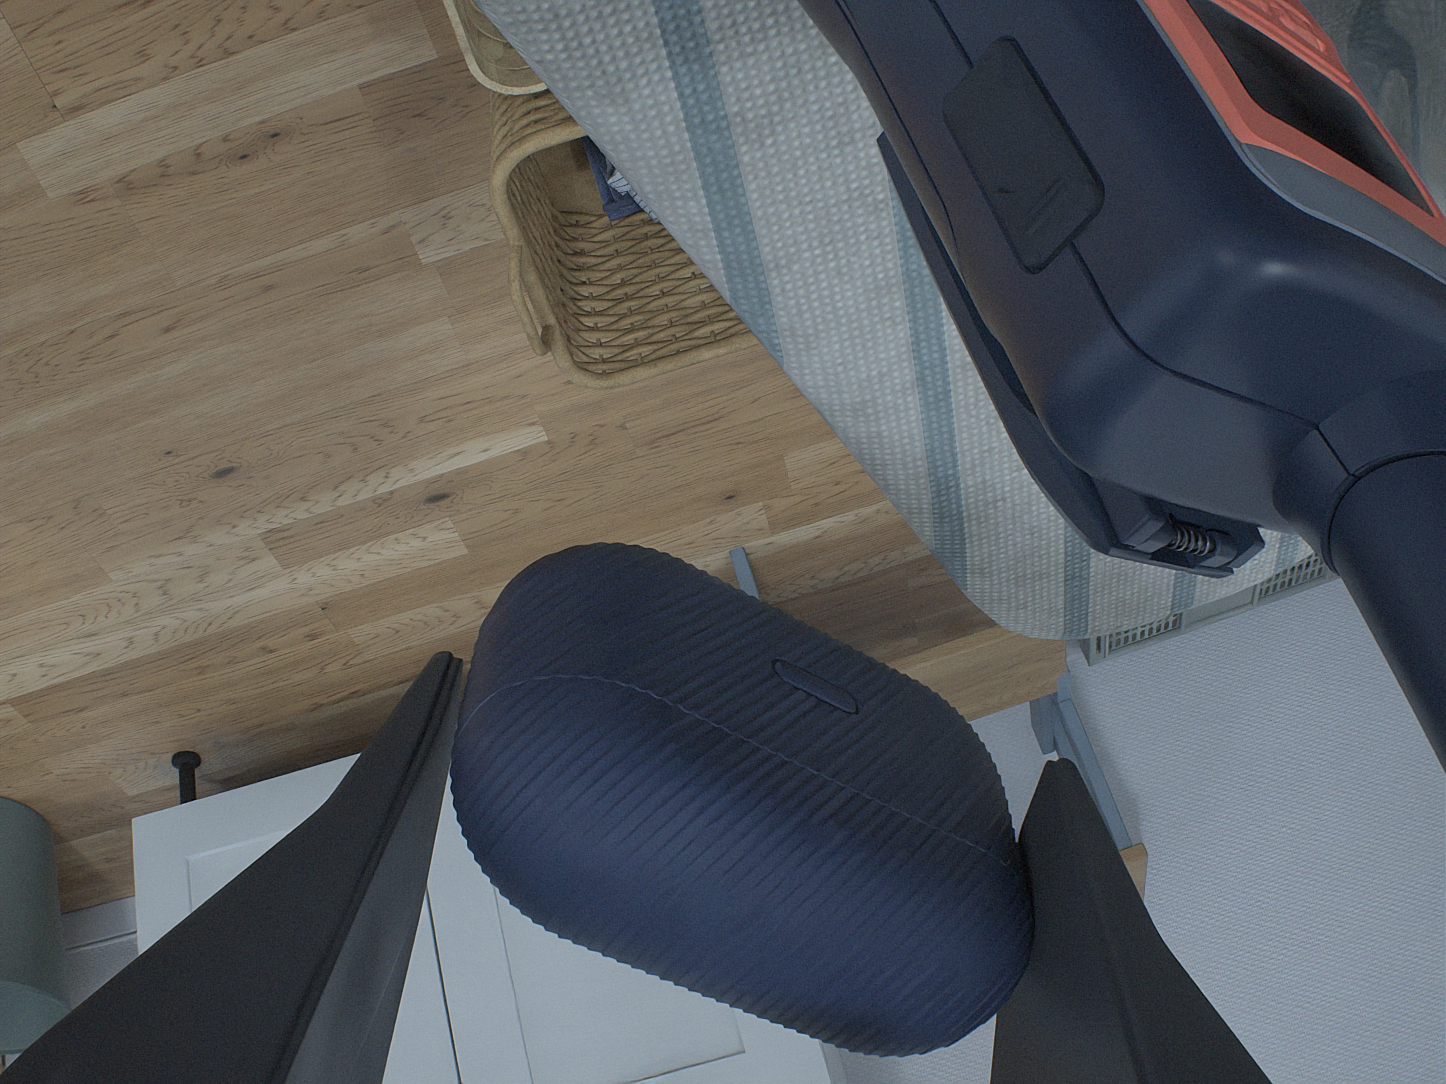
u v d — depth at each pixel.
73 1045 0.098
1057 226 0.111
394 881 0.133
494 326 1.419
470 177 1.275
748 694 0.143
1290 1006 1.731
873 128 0.218
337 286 1.331
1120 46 0.111
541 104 1.057
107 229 1.210
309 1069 0.109
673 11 0.194
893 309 0.250
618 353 1.247
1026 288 0.115
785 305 0.243
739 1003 0.136
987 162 0.119
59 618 1.585
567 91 0.203
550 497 1.634
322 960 0.112
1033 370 0.114
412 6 1.127
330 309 1.350
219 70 1.123
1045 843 0.151
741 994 0.134
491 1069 1.477
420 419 1.492
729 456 1.653
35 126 1.109
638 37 0.196
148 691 1.729
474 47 1.010
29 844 1.819
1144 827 1.915
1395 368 0.114
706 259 0.234
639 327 1.260
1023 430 0.137
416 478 1.558
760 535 1.778
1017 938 0.141
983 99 0.120
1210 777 1.937
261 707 1.809
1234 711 1.986
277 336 1.358
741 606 0.156
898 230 0.236
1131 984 0.126
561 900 0.128
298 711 1.834
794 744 0.141
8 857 1.773
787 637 0.157
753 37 0.201
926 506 0.297
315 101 1.172
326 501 1.550
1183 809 1.919
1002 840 0.149
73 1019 0.100
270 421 1.440
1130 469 0.117
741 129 0.213
